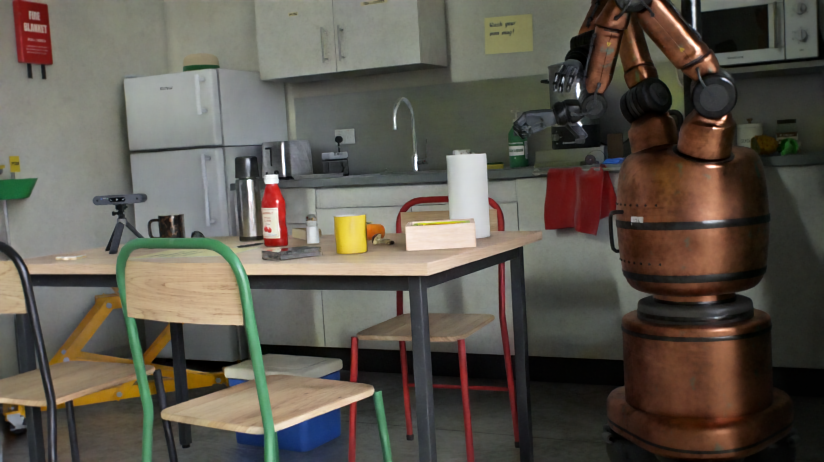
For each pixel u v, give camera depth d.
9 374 4.322
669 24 2.275
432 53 4.387
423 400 2.125
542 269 3.822
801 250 3.377
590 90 2.392
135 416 3.771
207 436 3.427
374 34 4.367
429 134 4.615
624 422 2.558
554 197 3.666
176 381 3.277
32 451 2.718
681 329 2.401
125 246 1.932
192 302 1.841
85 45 4.759
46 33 4.488
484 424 3.372
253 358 1.796
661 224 2.390
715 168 2.340
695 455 2.345
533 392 3.779
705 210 2.359
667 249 2.394
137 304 1.952
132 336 1.995
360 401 3.798
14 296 2.131
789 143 3.481
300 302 4.369
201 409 2.025
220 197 4.456
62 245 4.609
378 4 4.342
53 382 2.381
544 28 4.312
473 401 3.696
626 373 2.575
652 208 2.406
